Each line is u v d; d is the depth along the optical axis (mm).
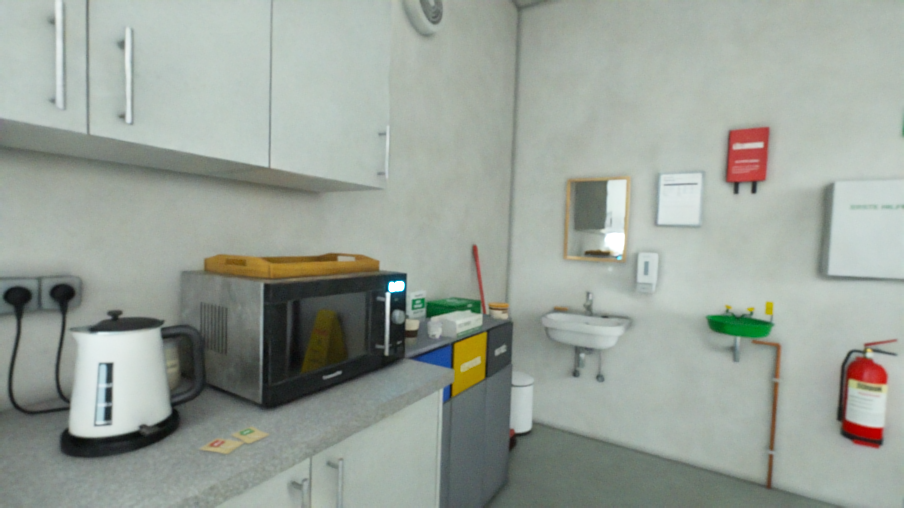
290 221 1482
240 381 979
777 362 2264
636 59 2629
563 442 2749
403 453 1150
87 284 1006
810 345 2214
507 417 2234
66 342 979
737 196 2368
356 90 1266
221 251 1278
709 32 2422
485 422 2006
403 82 1971
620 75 2681
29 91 666
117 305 1060
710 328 2218
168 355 1028
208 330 1047
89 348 739
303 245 1536
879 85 2055
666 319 2571
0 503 596
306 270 1080
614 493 2204
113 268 1048
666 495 2203
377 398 1033
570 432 2898
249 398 962
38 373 940
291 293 958
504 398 2186
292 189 1482
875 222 1963
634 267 2661
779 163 2266
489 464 2072
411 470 1187
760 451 2337
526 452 2601
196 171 1138
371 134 1332
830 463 2181
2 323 888
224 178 1274
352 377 1179
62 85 666
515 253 3089
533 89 2989
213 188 1248
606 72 2725
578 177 2835
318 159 1159
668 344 2568
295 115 1088
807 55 2195
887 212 1941
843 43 2121
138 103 792
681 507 2105
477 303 2238
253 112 989
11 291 851
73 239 979
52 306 920
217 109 918
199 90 884
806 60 2198
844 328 2142
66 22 699
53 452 735
